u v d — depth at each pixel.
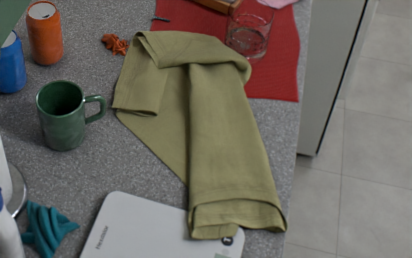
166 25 1.240
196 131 0.999
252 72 1.121
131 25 1.250
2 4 0.465
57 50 1.150
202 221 0.856
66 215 0.917
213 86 1.080
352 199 1.867
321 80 1.759
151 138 1.018
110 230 0.873
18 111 1.089
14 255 0.769
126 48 1.183
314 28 1.653
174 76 1.124
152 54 1.154
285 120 1.028
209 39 1.164
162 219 0.880
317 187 1.916
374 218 1.807
